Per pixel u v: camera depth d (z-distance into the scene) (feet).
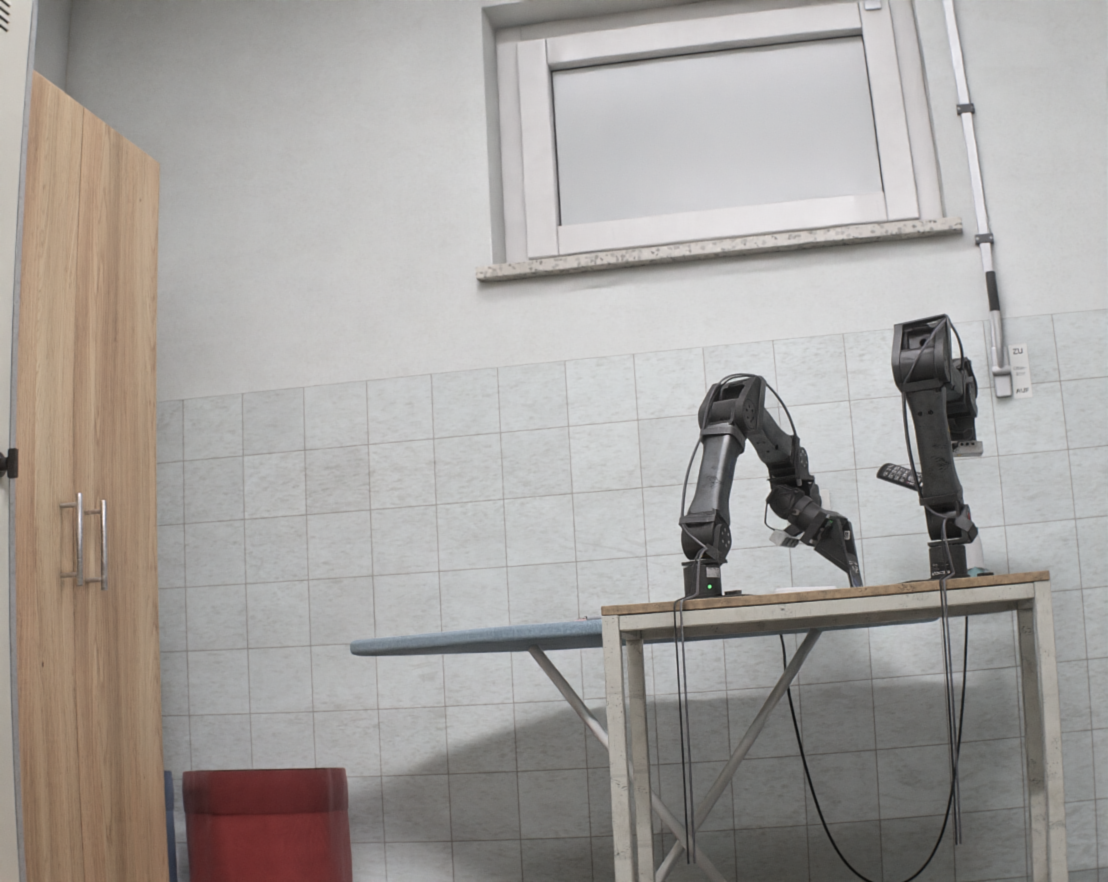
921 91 11.835
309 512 11.799
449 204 12.037
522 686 11.190
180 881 11.456
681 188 12.182
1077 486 10.598
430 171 12.127
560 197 12.385
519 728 11.135
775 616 8.074
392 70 12.376
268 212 12.368
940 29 11.455
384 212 12.144
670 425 11.327
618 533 11.256
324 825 10.325
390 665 11.432
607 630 8.216
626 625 8.207
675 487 11.231
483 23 12.338
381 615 11.521
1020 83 11.238
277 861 10.087
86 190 9.858
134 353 10.355
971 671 10.519
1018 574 7.877
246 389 12.109
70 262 9.582
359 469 11.778
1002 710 10.417
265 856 10.080
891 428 10.972
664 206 12.183
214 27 12.835
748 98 12.206
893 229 11.110
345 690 11.469
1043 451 10.699
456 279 11.904
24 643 8.598
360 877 11.167
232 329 12.236
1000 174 11.143
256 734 11.552
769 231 11.821
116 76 12.961
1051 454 10.682
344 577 11.640
